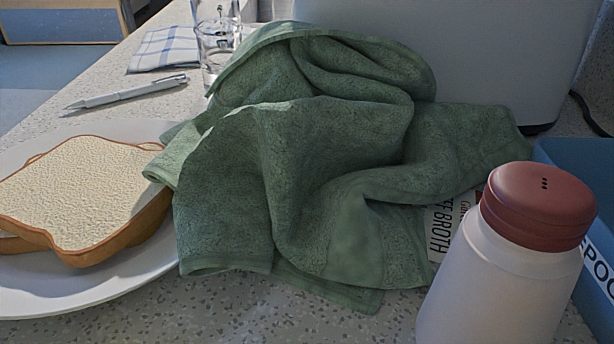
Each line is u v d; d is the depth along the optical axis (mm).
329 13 332
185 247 222
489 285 160
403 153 342
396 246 243
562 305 161
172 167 266
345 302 231
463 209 297
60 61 2945
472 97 358
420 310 218
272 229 250
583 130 398
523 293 154
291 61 304
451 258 180
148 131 365
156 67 511
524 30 322
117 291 219
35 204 260
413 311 232
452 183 279
